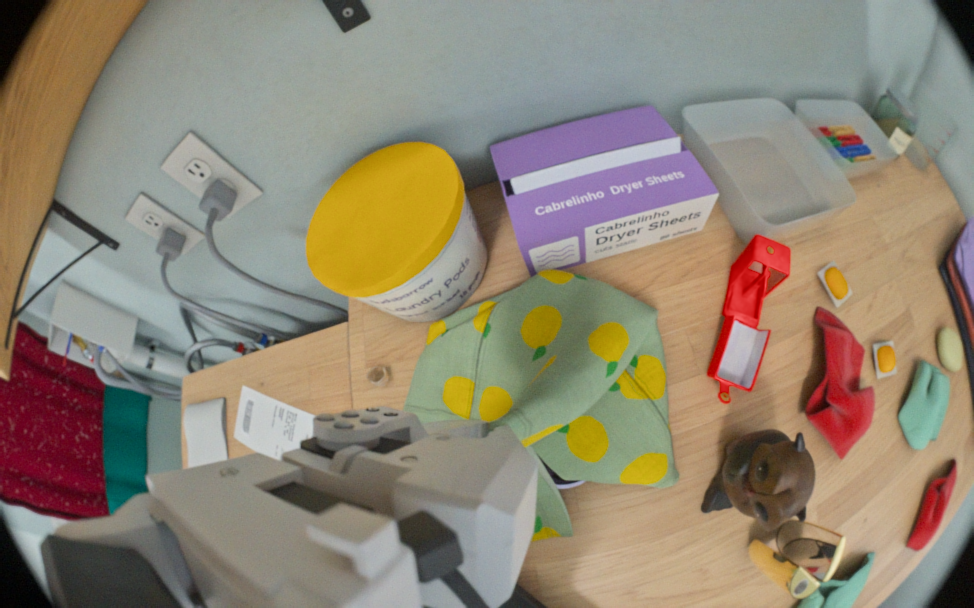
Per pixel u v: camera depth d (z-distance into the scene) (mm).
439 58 219
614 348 189
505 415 151
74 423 294
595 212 247
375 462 68
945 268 122
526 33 208
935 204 148
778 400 201
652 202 237
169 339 539
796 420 188
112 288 318
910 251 169
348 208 259
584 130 283
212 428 349
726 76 243
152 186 219
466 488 58
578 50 226
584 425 217
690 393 231
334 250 244
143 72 114
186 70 141
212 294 438
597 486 226
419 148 261
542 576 205
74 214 166
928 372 107
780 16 152
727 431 209
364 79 220
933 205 150
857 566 88
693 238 276
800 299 221
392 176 257
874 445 139
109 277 294
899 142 167
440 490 56
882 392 152
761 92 256
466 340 255
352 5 154
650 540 195
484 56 224
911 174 181
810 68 202
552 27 204
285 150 260
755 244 199
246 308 507
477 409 241
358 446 79
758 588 137
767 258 192
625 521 208
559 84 260
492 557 52
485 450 82
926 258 152
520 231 259
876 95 191
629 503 213
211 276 396
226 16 121
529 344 242
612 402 221
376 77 222
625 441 208
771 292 234
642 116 273
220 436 343
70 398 307
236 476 50
